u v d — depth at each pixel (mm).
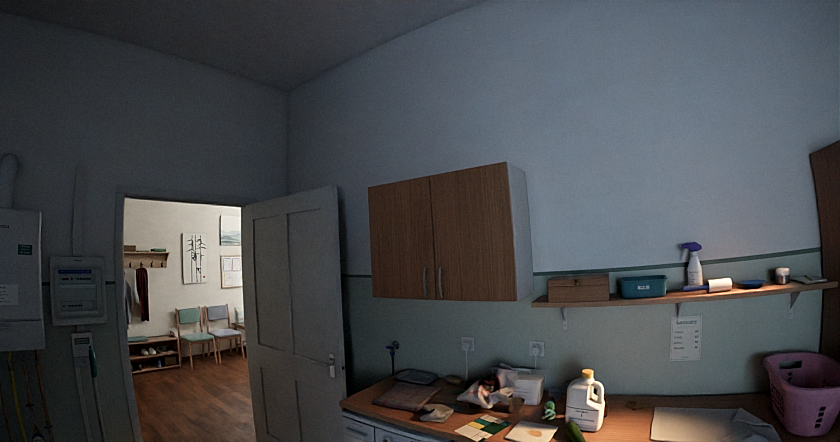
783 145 883
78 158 1727
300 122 2945
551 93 1638
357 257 2427
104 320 1699
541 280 1627
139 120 2055
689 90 1178
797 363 757
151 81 2127
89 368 1611
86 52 1758
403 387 1764
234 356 5240
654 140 1298
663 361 1188
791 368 772
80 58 1729
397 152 2265
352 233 2471
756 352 902
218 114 2542
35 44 1487
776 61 875
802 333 765
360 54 2535
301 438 2119
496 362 1733
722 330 1027
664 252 1248
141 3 1637
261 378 2430
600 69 1466
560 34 1598
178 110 2285
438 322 1987
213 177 2470
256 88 2840
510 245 1445
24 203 1453
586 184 1512
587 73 1511
